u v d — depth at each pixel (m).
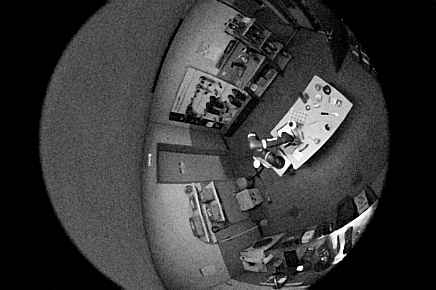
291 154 1.342
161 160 2.537
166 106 2.640
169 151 2.804
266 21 2.352
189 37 1.556
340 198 0.872
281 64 2.062
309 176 1.548
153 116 2.725
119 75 0.206
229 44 1.827
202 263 1.144
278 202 1.977
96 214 0.107
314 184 1.422
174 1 0.221
